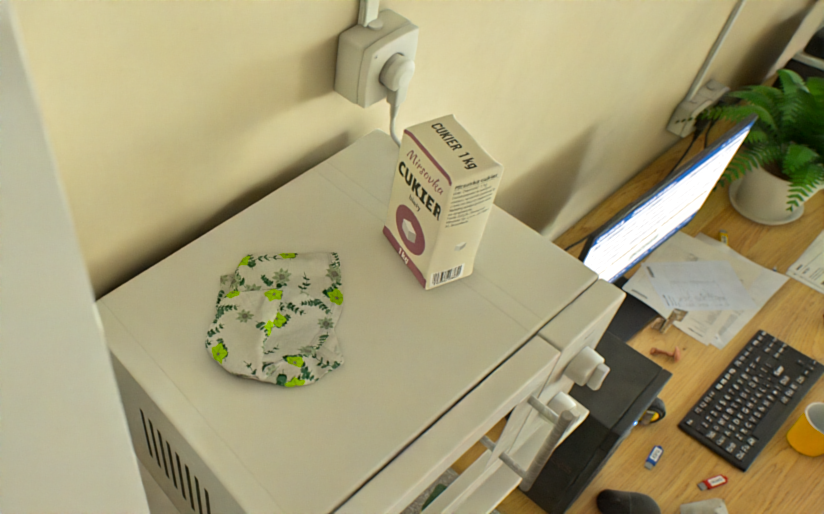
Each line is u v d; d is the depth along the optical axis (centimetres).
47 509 38.7
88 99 67.9
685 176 152.4
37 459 35.4
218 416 72.3
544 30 120.9
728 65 207.4
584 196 192.0
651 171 213.0
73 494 39.6
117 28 65.5
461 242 77.1
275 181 95.7
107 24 64.5
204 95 77.6
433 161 72.4
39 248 27.2
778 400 164.2
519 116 134.8
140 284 83.2
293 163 96.0
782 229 197.8
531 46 121.3
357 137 102.6
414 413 72.1
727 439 158.2
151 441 84.5
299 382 73.6
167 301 81.5
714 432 159.3
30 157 24.5
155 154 77.9
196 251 86.1
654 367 130.7
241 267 82.6
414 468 68.7
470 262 81.3
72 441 36.5
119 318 80.2
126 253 84.4
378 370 75.3
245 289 81.8
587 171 181.0
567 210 189.6
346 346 77.2
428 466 68.8
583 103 152.0
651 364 131.1
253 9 75.0
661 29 156.1
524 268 83.4
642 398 126.9
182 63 72.9
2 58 21.8
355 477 68.1
